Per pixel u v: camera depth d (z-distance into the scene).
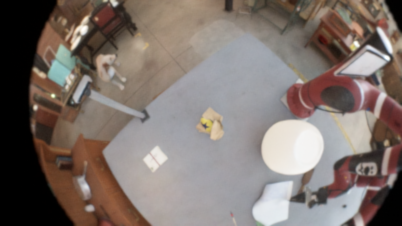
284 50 1.821
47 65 0.890
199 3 2.157
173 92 0.735
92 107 1.615
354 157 0.290
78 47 1.156
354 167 0.263
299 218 0.505
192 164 0.630
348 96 0.322
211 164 0.630
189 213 0.548
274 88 0.734
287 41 1.874
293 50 1.825
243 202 0.567
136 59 1.822
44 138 0.985
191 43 1.861
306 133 0.360
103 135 1.491
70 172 0.475
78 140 0.588
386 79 1.478
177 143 0.659
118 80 1.731
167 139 0.664
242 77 0.753
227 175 0.613
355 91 0.310
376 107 0.265
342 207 0.465
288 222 0.505
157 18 2.078
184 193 0.584
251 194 0.579
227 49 0.807
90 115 1.576
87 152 0.580
